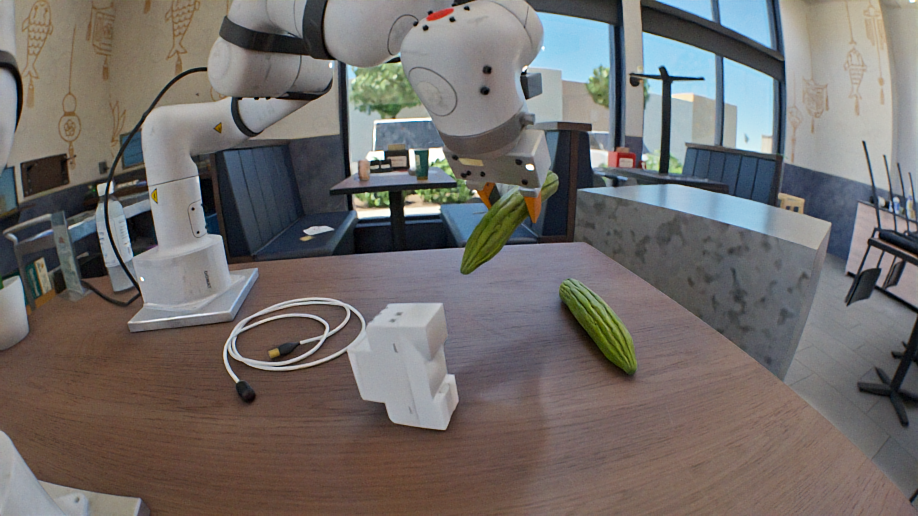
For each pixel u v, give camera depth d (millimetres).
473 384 312
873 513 97
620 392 290
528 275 557
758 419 228
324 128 2557
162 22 1905
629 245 803
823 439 183
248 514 172
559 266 593
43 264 1345
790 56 2748
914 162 1754
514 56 231
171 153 362
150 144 343
